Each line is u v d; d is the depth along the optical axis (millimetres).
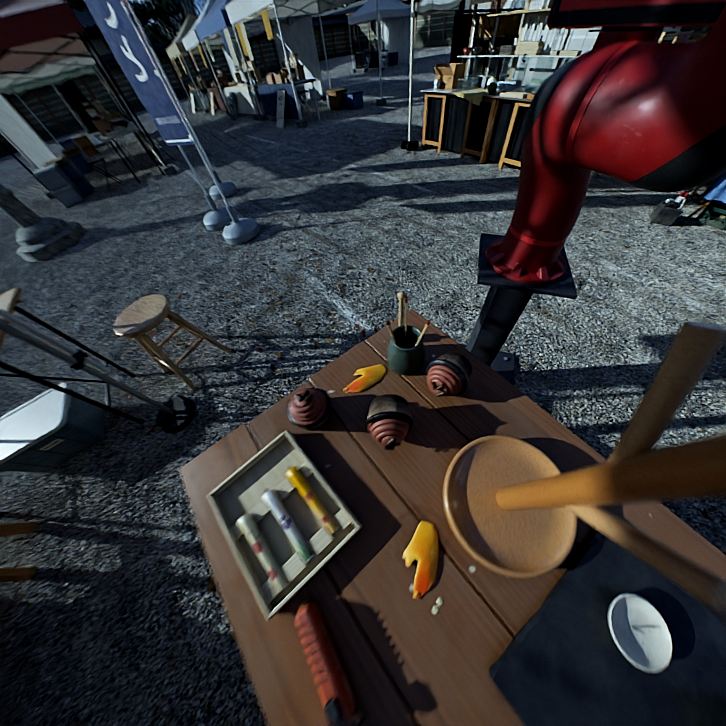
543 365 1244
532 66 3901
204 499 321
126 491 1080
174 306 1832
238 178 3429
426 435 343
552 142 338
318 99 7353
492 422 343
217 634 790
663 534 249
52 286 2305
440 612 237
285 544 280
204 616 811
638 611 207
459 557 262
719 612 208
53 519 1046
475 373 389
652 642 193
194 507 316
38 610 838
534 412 344
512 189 2391
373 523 290
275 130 5178
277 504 293
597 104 269
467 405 361
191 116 9145
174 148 5495
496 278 584
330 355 1414
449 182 2598
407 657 220
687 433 980
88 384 1486
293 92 4656
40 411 1086
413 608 241
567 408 1109
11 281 2530
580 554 245
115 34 1274
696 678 181
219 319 1684
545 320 1401
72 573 907
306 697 210
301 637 217
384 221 2208
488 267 609
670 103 221
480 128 2655
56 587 883
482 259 629
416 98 5894
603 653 199
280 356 1440
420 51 14570
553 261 550
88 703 690
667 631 191
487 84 2554
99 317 1880
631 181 297
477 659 214
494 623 228
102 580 884
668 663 180
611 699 182
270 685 216
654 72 227
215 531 298
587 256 1705
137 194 3721
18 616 829
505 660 205
